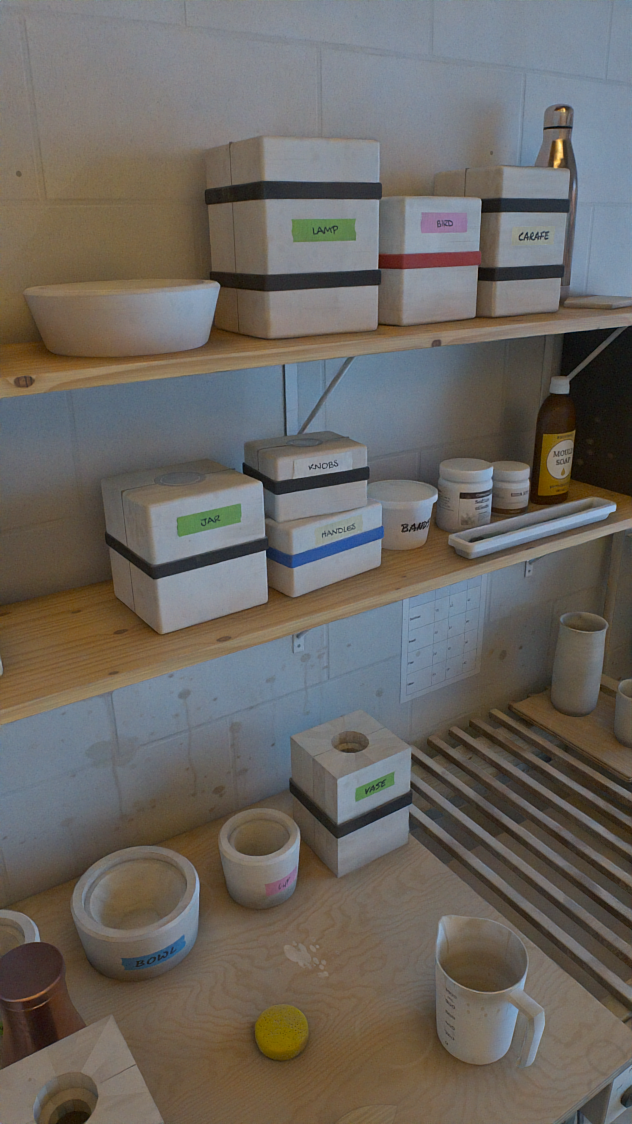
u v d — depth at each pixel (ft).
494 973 3.406
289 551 3.459
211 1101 3.102
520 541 4.065
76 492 3.571
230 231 3.184
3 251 3.099
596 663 5.267
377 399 4.325
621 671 6.584
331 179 3.014
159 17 3.132
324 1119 3.029
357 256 3.175
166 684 4.160
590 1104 3.376
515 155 4.314
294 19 3.427
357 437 4.332
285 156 2.896
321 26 3.502
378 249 3.433
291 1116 3.042
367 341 3.102
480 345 4.608
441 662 5.292
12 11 2.856
